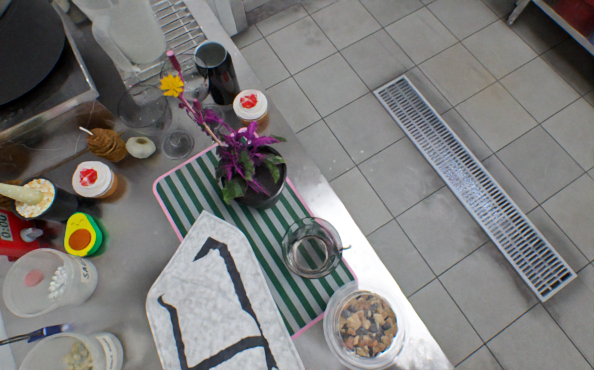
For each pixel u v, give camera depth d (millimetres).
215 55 583
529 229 1368
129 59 639
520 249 1402
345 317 421
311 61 1658
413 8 1764
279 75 1633
